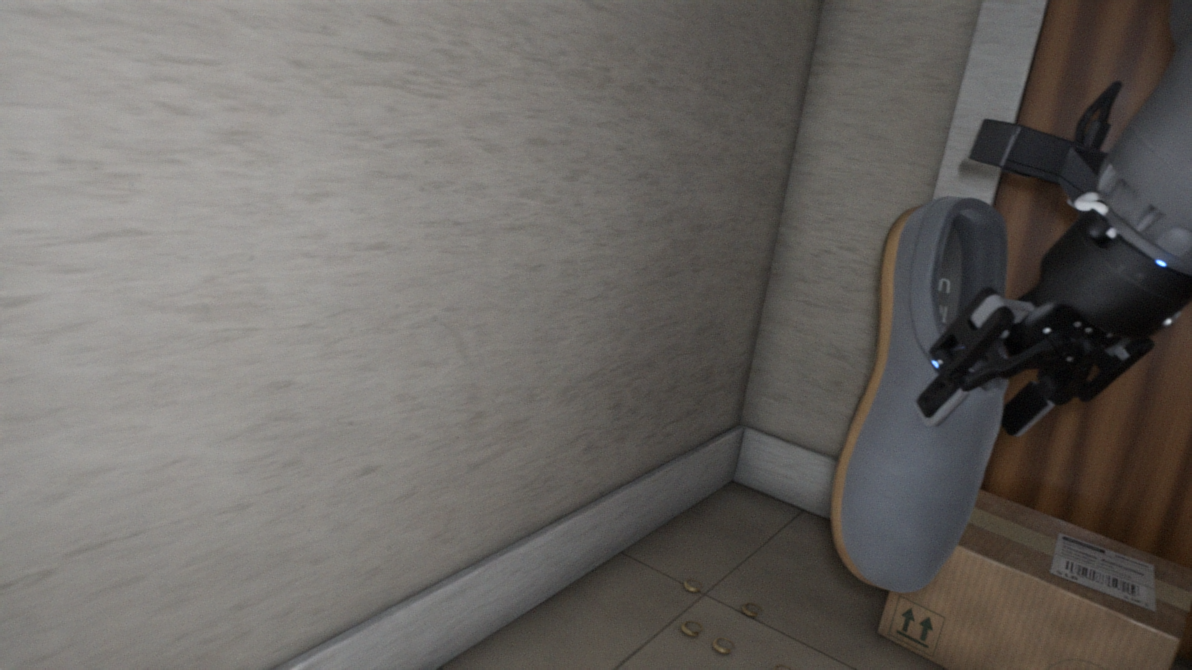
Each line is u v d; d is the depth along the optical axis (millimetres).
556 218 720
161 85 418
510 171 654
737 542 1050
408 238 586
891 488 549
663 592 915
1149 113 416
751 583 958
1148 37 849
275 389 528
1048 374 546
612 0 700
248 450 523
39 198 387
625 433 936
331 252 534
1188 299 438
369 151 537
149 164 424
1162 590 784
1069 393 532
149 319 447
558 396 801
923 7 984
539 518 835
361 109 522
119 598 477
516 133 648
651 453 1005
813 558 1035
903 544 548
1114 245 435
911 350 570
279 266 505
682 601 903
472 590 752
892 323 596
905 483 546
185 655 526
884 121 1032
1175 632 713
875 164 1047
